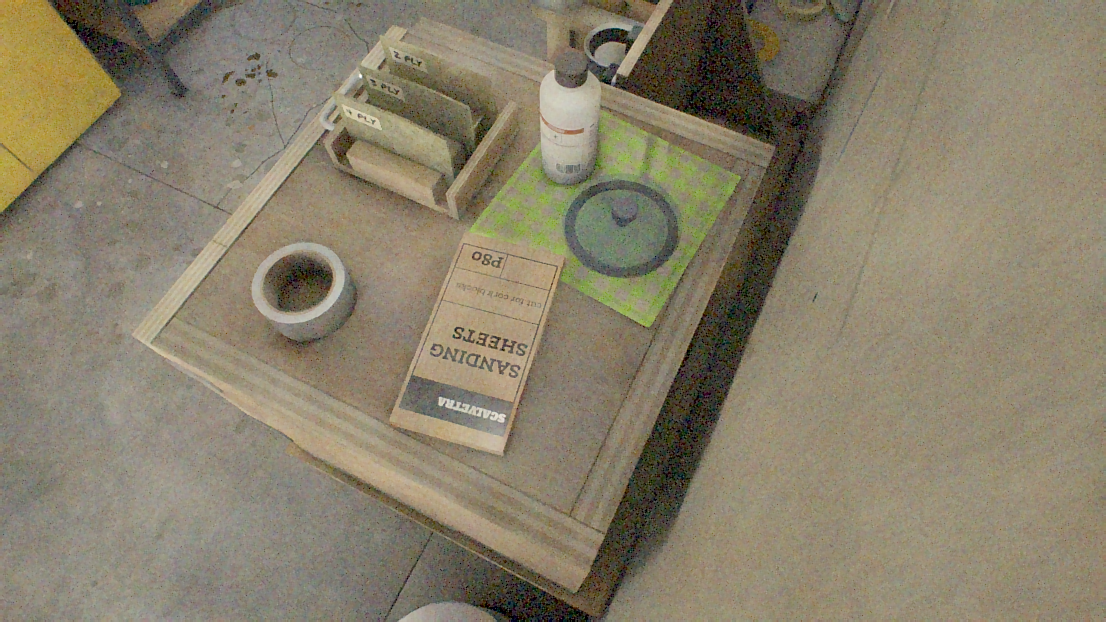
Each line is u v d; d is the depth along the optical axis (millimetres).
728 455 524
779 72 1563
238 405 943
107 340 2166
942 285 216
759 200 1464
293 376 719
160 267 2286
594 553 642
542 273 755
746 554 319
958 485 149
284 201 815
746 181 836
